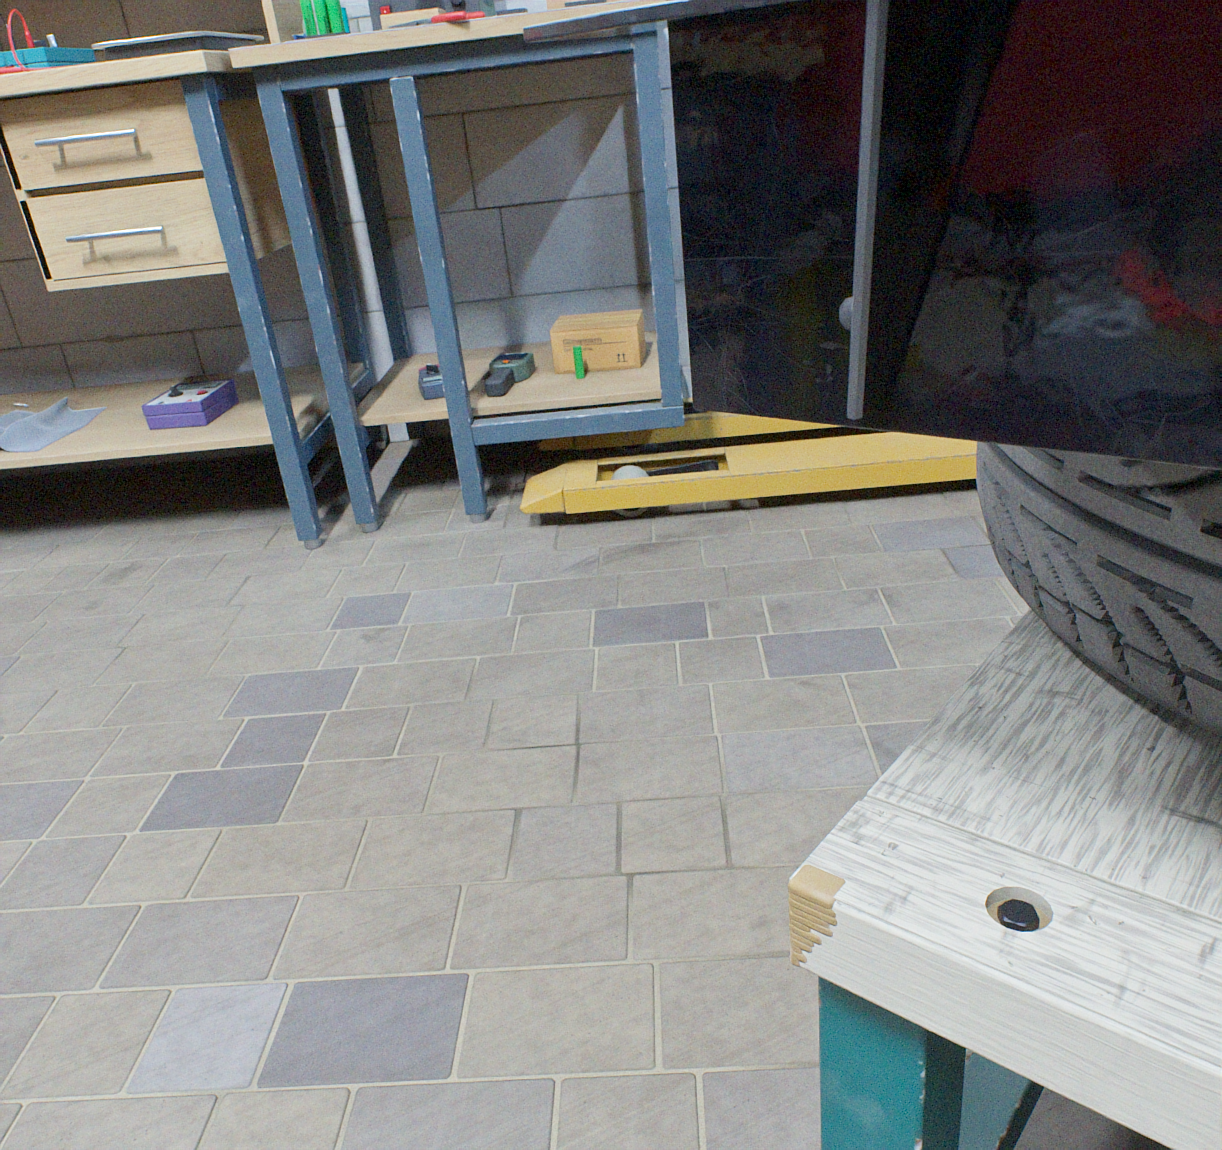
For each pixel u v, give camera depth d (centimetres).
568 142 227.2
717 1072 88.3
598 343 211.7
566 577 178.7
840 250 29.6
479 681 150.5
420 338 247.6
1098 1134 79.7
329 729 143.1
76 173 173.6
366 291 243.0
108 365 252.9
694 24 29.5
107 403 234.5
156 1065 95.0
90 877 120.0
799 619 156.9
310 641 167.4
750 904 105.2
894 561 171.0
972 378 28.8
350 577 188.2
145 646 171.9
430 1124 86.6
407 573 187.0
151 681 161.3
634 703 140.8
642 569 178.3
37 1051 98.0
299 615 176.2
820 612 158.2
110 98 168.3
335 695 151.1
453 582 181.6
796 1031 91.1
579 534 195.0
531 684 148.2
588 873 111.9
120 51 167.1
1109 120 24.3
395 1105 88.6
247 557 202.1
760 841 113.5
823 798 119.0
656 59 166.9
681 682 144.8
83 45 221.4
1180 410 25.9
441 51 167.3
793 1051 89.3
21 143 171.7
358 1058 93.4
